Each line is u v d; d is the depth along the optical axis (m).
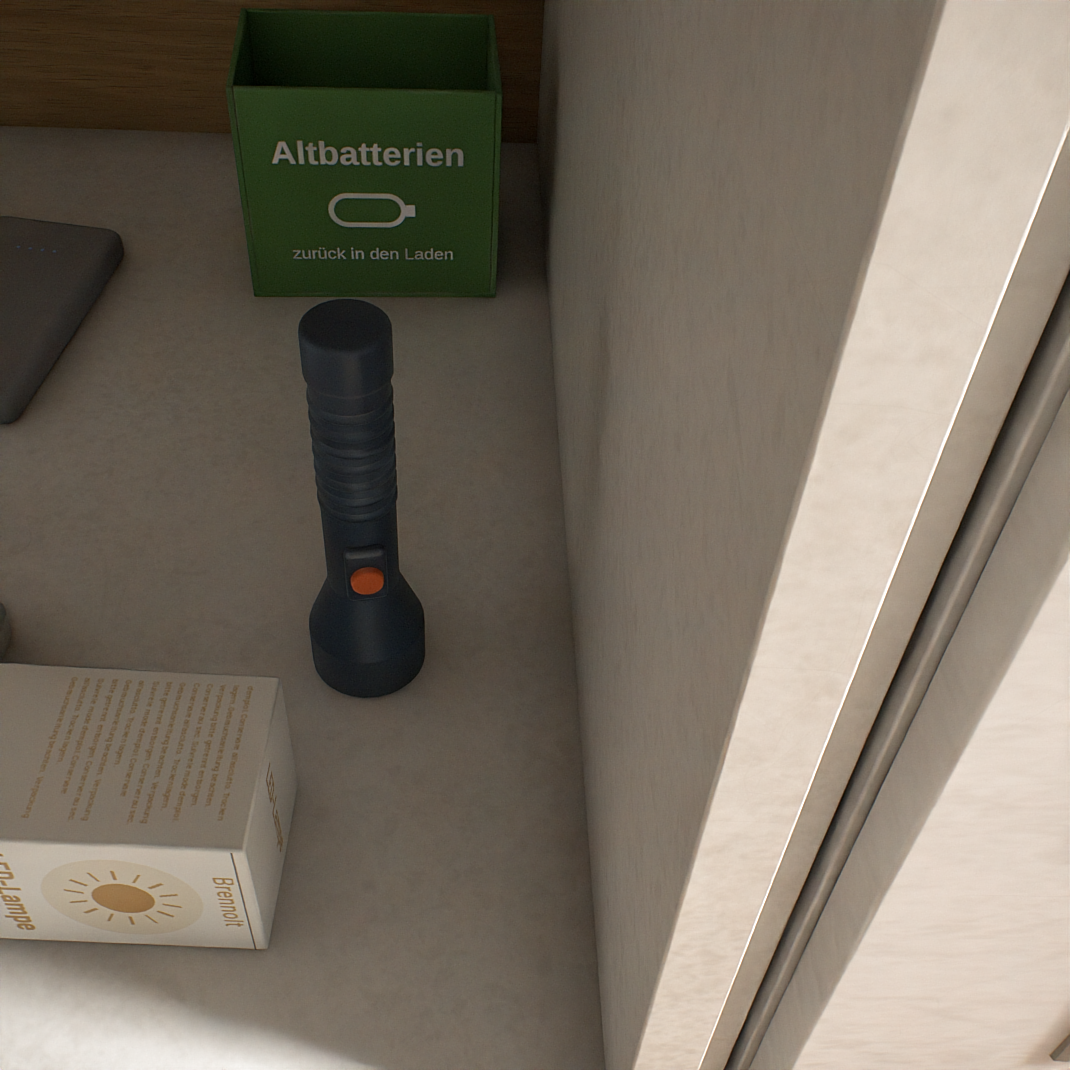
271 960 0.393
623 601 0.341
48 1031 0.374
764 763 0.217
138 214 0.668
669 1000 0.289
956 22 0.121
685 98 0.253
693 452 0.242
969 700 0.218
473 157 0.578
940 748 0.231
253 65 0.616
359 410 0.372
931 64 0.124
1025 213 0.137
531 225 0.684
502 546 0.520
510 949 0.400
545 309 0.633
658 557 0.283
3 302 0.584
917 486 0.168
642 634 0.306
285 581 0.499
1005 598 0.204
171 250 0.648
